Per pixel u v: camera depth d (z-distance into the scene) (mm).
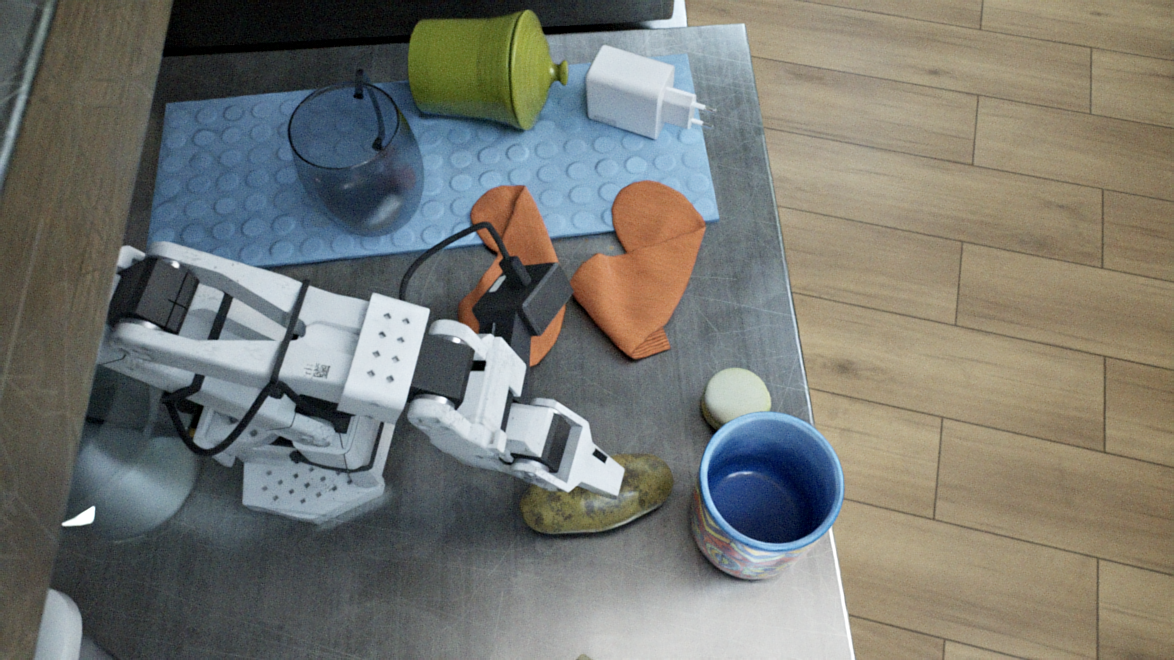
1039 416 1538
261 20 822
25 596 131
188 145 729
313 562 582
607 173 708
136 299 388
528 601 568
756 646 552
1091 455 1506
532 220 675
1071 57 1890
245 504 584
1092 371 1573
